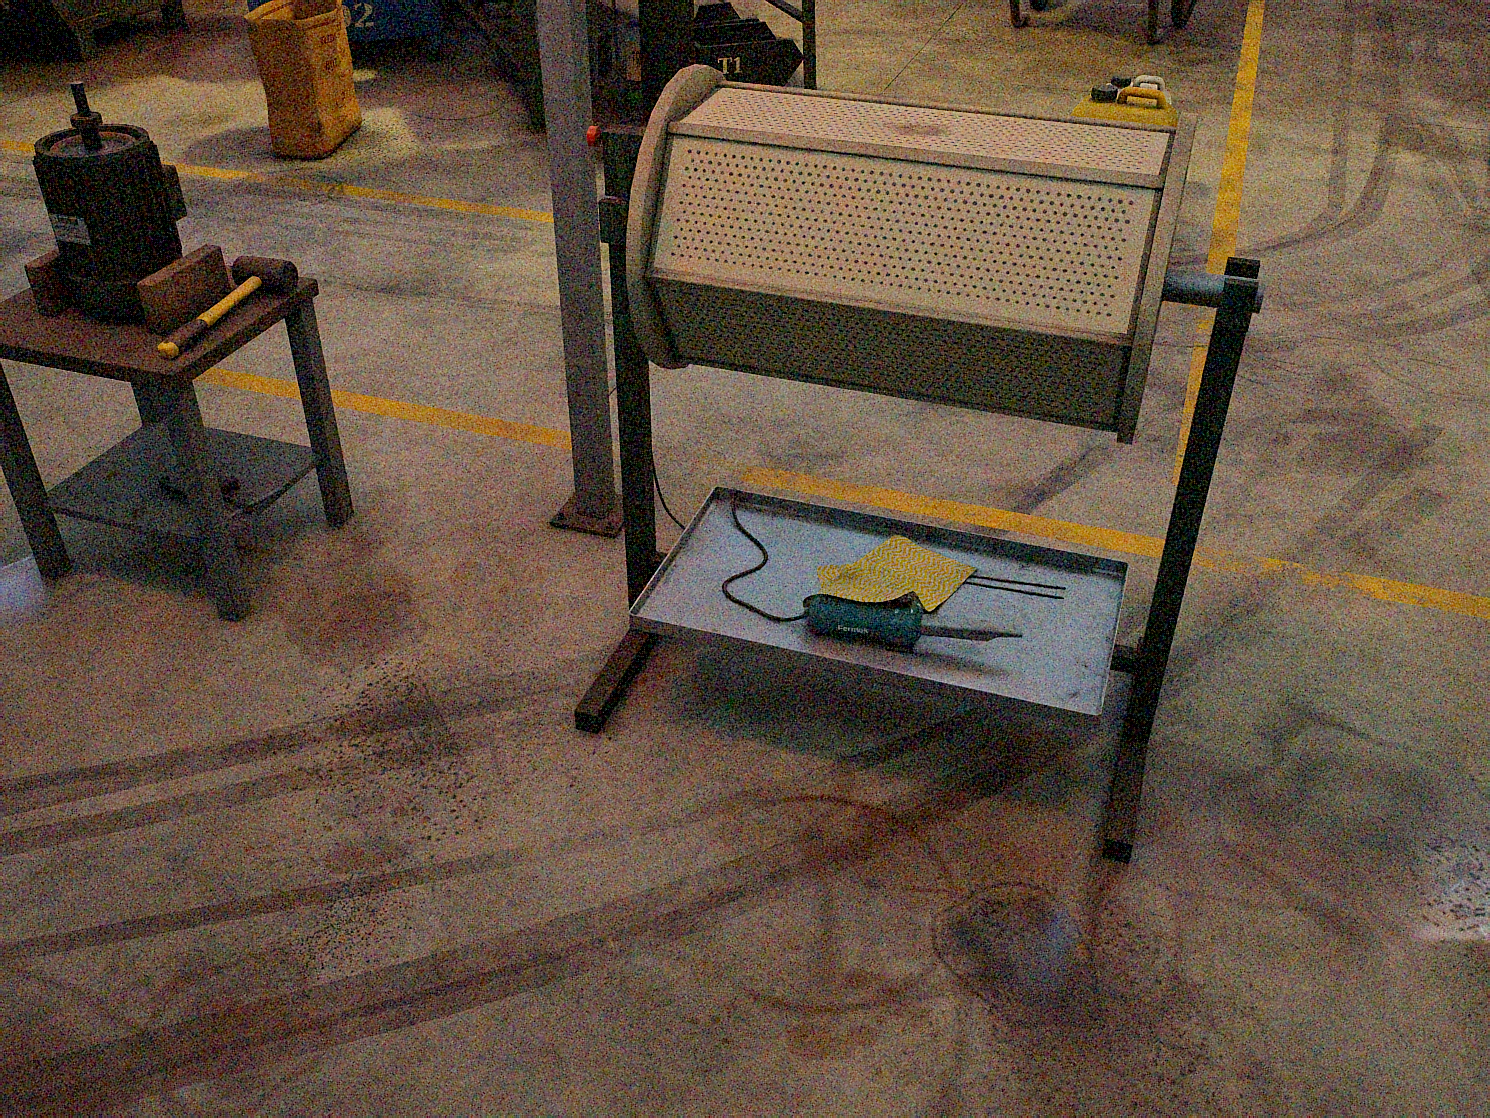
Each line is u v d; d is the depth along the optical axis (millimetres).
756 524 2330
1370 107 4985
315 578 2527
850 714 2219
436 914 1874
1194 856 1967
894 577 2171
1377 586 2517
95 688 2266
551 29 2149
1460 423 3029
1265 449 2931
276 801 2052
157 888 1911
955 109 1775
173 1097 1642
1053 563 2237
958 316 1636
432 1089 1652
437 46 5435
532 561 2574
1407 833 2006
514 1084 1658
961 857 1964
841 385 1849
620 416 2099
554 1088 1654
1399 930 1858
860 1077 1668
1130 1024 1732
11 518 2690
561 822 2018
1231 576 2542
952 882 1925
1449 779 2100
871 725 2197
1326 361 3279
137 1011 1743
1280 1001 1762
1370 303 3558
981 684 1983
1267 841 1992
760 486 2799
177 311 2244
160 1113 1624
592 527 2653
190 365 2153
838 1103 1638
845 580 2175
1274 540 2642
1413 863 1958
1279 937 1847
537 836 1995
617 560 2578
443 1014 1741
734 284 1713
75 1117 1619
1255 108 4970
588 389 2512
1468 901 1900
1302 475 2843
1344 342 3366
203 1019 1733
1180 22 5884
